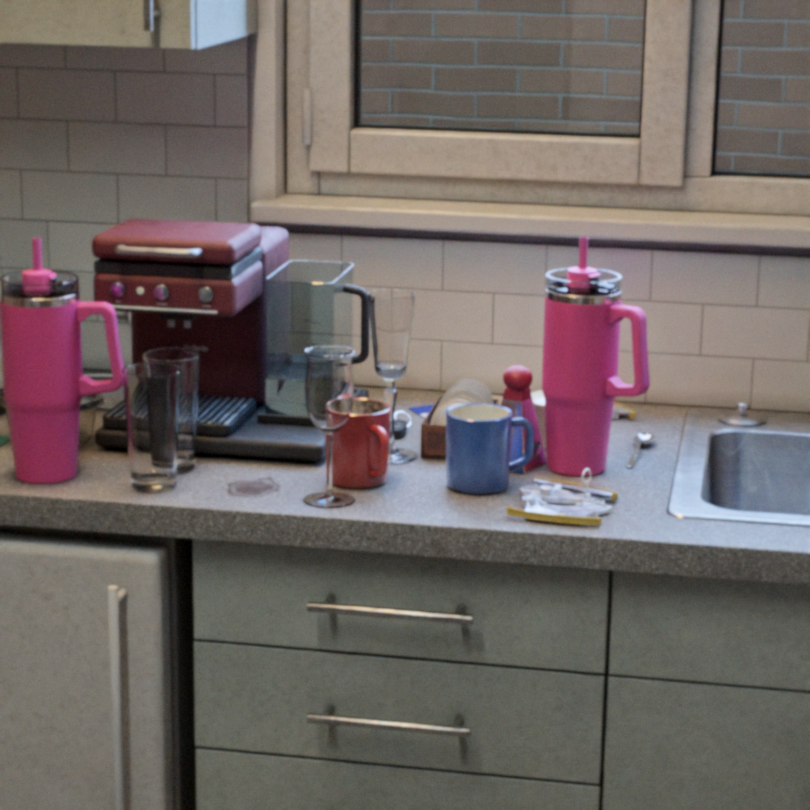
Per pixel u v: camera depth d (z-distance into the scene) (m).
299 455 2.507
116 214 2.912
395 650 2.383
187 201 2.887
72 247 2.937
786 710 2.312
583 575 2.315
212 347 2.651
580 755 2.374
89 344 2.972
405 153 2.853
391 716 2.406
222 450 2.525
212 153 2.862
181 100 2.850
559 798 2.393
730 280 2.772
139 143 2.878
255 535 2.334
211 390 2.667
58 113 2.889
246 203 2.871
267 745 2.447
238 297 2.493
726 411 2.791
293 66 2.873
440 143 2.840
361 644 2.389
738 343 2.792
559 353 2.442
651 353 2.819
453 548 2.293
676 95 2.762
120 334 2.959
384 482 2.435
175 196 2.888
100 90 2.868
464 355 2.870
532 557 2.278
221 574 2.399
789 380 2.793
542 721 2.371
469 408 2.449
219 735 2.455
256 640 2.413
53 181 2.917
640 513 2.344
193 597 2.414
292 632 2.401
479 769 2.402
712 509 2.356
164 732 2.435
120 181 2.898
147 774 2.442
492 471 2.395
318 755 2.437
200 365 2.661
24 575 2.403
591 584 2.316
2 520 2.390
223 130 2.850
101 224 2.920
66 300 2.366
